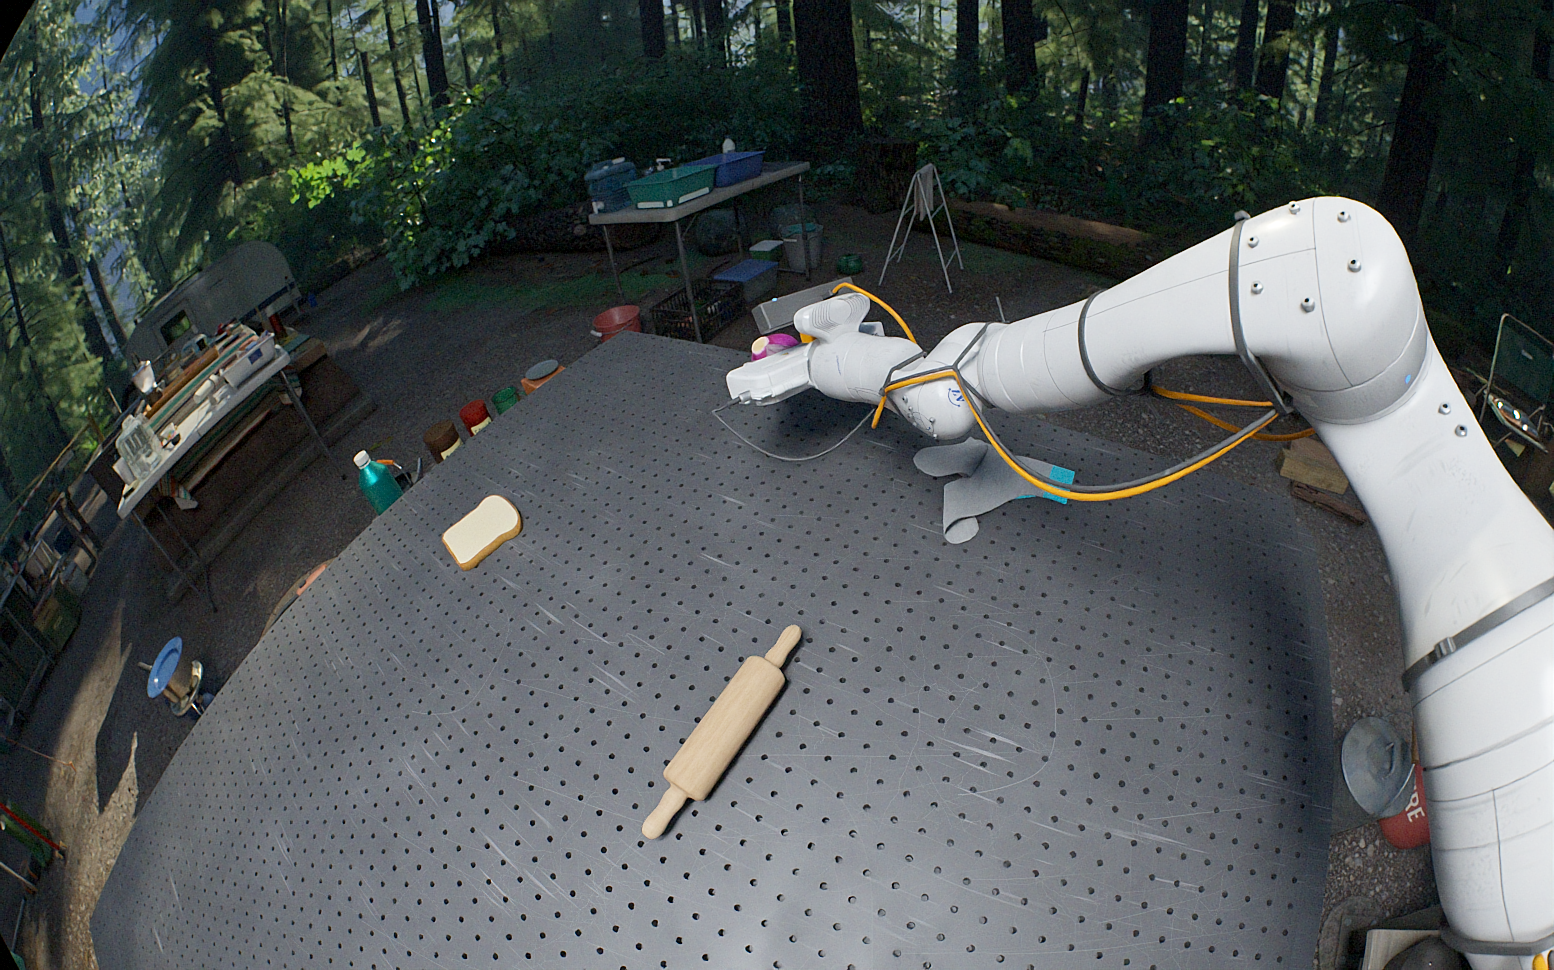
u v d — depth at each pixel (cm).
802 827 39.0
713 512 66.1
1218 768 39.2
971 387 42.0
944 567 58.8
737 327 283.5
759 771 42.6
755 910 33.7
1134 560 58.1
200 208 518.9
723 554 61.0
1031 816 38.7
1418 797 70.4
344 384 245.0
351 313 454.9
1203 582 55.0
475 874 32.8
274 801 31.7
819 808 40.2
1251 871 31.9
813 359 56.1
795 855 37.2
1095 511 64.1
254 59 494.0
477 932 28.9
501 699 46.5
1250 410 22.6
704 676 49.6
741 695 43.8
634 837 37.6
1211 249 20.8
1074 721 44.7
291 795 33.0
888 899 34.4
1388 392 16.0
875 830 38.7
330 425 231.2
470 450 79.4
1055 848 36.4
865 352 50.7
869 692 48.2
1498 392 212.6
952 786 41.2
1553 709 5.6
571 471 73.3
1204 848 34.1
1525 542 8.8
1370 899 68.4
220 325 221.5
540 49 1337.0
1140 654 49.1
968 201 373.1
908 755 43.5
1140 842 35.6
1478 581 10.0
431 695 45.9
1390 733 78.6
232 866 23.3
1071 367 30.5
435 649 50.3
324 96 870.1
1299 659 46.0
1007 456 35.9
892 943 31.7
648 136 535.2
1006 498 65.7
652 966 29.6
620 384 90.9
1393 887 68.5
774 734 45.2
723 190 226.9
